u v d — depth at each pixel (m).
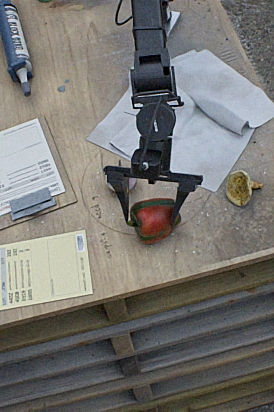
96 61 1.694
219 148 1.492
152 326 1.563
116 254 1.378
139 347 1.538
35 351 1.443
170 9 1.772
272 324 1.667
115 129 1.557
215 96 1.568
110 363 1.662
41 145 1.554
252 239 1.359
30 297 1.344
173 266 1.348
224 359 1.652
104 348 1.547
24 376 1.531
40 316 1.330
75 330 1.441
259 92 1.561
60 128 1.584
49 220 1.444
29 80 1.686
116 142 1.521
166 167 1.302
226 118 1.508
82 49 1.725
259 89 1.565
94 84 1.650
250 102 1.550
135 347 1.540
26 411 1.642
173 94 1.266
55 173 1.504
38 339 1.438
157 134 1.223
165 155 1.294
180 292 1.459
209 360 1.656
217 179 1.449
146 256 1.368
